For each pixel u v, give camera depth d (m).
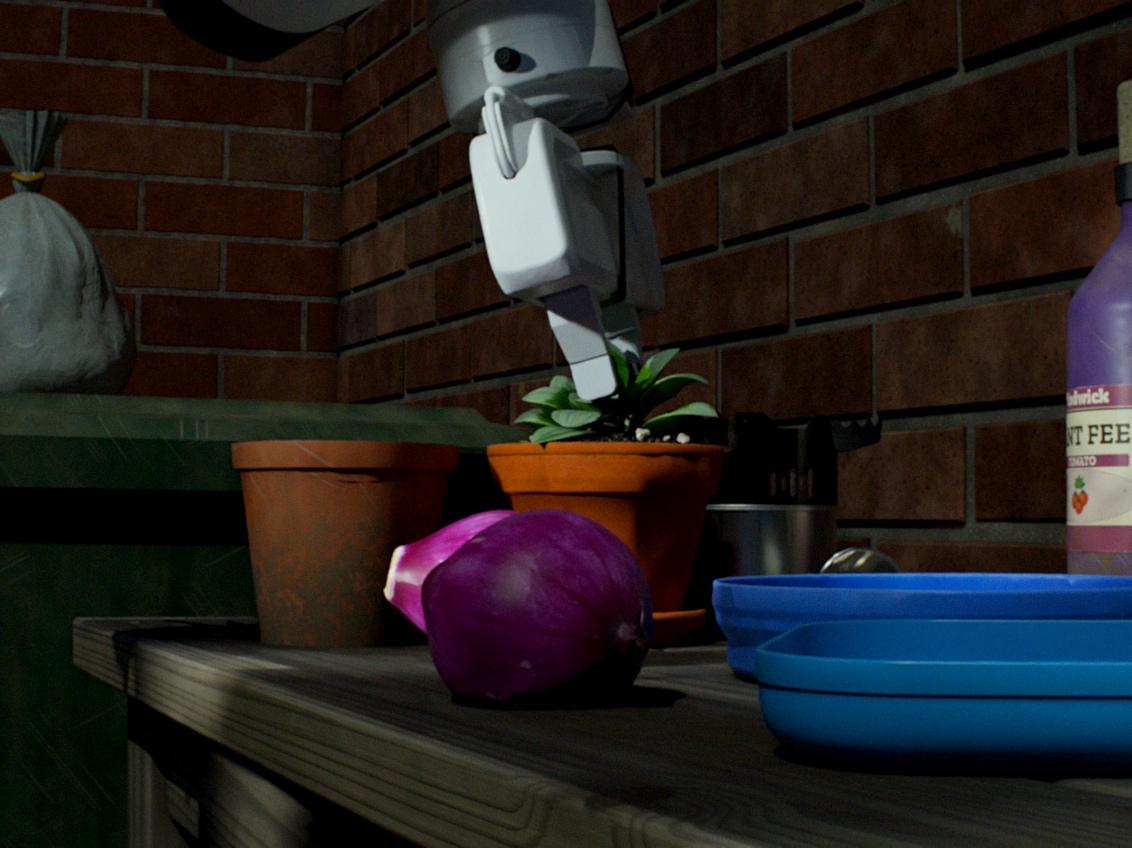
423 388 2.156
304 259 2.461
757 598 0.625
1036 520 1.115
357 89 2.428
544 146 0.778
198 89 2.412
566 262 0.770
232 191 2.425
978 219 1.172
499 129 0.773
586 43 0.842
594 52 0.844
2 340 1.756
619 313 0.899
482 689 0.548
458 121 0.873
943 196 1.215
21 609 1.126
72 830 1.138
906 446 1.242
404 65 2.248
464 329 2.031
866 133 1.300
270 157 2.448
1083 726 0.392
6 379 1.755
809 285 1.366
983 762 0.403
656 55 1.608
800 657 0.416
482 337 1.979
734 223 1.473
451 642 0.552
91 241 1.868
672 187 1.576
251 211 2.434
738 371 1.462
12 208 1.838
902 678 0.401
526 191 0.774
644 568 0.819
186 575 1.171
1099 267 0.887
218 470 1.162
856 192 1.308
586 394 0.828
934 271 1.217
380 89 2.334
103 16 2.364
